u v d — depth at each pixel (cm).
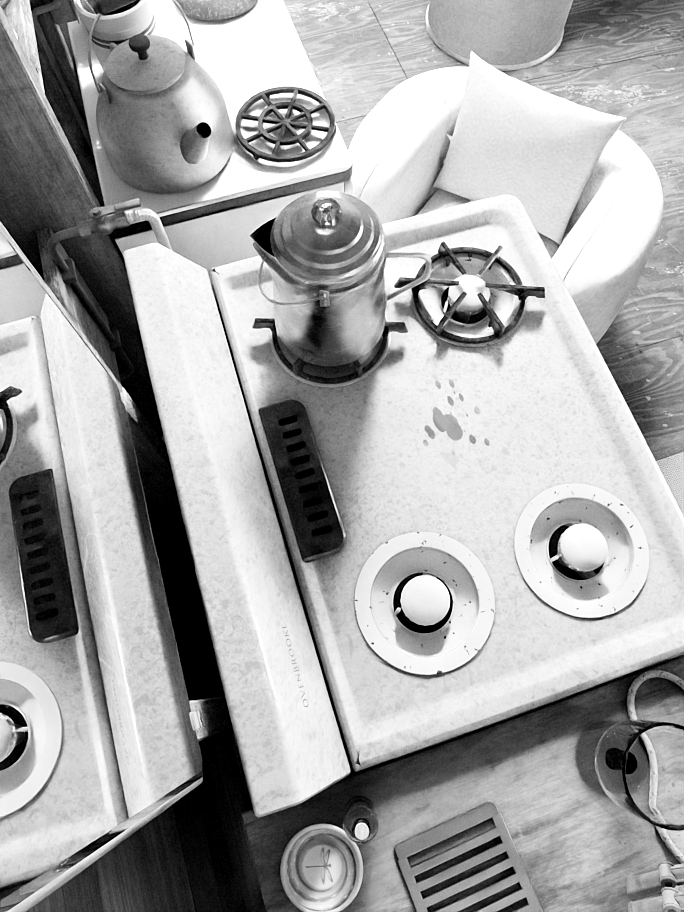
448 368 93.2
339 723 82.0
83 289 109.7
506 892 71.1
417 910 70.1
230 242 114.4
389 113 156.7
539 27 225.4
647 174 150.2
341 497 86.2
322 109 111.4
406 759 76.2
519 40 228.5
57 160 88.2
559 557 88.6
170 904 81.9
